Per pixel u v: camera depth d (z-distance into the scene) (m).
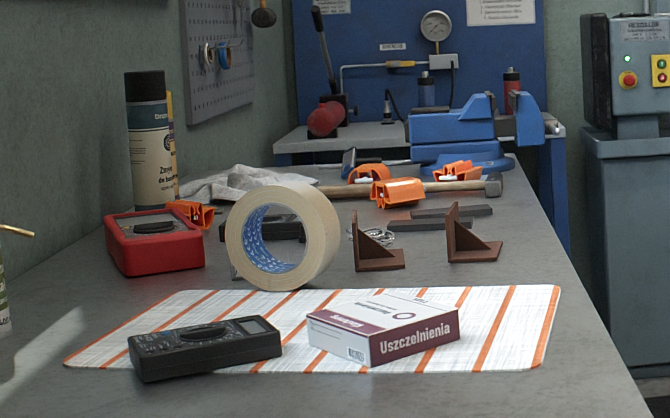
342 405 0.743
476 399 0.752
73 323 0.957
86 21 1.488
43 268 1.197
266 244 1.330
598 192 3.258
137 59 1.751
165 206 1.478
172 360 0.795
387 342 0.832
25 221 1.210
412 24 3.464
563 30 3.594
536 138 1.938
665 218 3.177
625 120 3.255
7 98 1.179
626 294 3.172
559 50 3.596
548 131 1.982
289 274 1.070
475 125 1.926
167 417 0.714
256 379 0.801
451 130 1.919
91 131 1.489
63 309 1.008
